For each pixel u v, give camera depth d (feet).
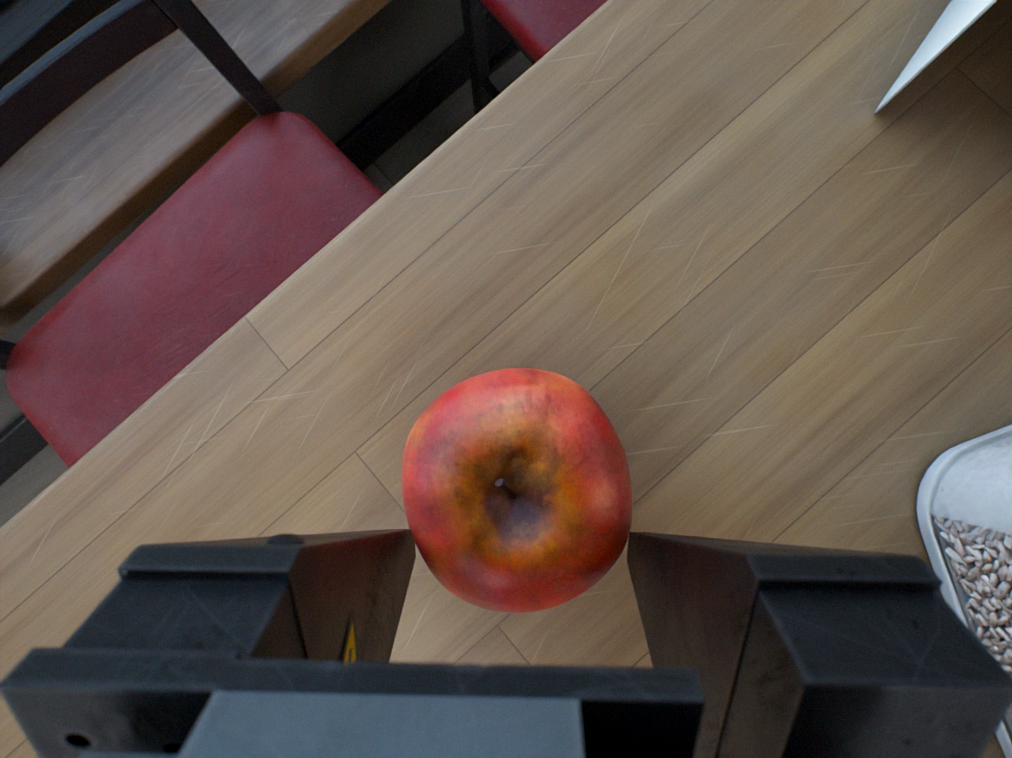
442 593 0.666
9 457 3.125
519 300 0.695
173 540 0.695
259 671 0.203
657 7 0.722
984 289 0.658
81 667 0.205
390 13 2.563
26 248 1.796
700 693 0.194
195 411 0.710
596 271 0.692
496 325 0.694
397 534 0.480
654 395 0.672
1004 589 0.535
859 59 0.697
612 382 0.677
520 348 0.689
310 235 1.692
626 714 0.195
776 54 0.705
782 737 0.228
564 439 0.454
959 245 0.666
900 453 0.646
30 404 1.727
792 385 0.662
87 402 1.693
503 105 0.723
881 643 0.225
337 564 0.323
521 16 1.752
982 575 0.563
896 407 0.652
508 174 0.713
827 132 0.690
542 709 0.189
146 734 0.208
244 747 0.178
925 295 0.662
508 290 0.698
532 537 0.450
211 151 1.877
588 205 0.702
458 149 0.721
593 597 0.654
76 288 1.761
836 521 0.644
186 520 0.696
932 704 0.213
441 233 0.711
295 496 0.690
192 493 0.699
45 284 1.834
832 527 0.643
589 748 0.204
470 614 0.661
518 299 0.696
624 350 0.680
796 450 0.655
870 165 0.682
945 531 0.602
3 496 3.279
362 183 1.730
